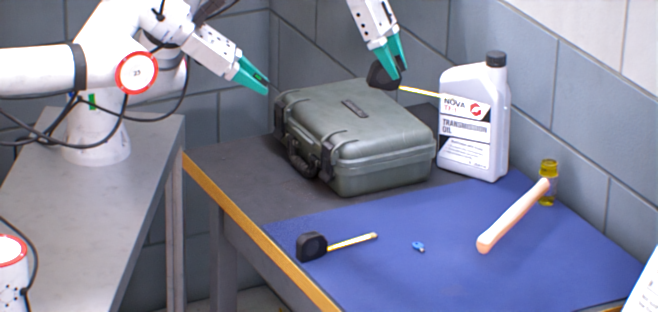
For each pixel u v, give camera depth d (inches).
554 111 143.96
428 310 129.20
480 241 133.76
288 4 184.08
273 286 143.99
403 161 144.58
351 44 173.24
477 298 130.84
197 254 196.70
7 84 119.43
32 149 158.36
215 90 189.45
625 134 135.92
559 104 143.14
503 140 146.16
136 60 123.41
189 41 127.88
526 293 131.63
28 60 120.09
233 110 191.45
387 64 131.21
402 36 163.97
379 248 136.96
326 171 143.86
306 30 181.45
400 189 145.84
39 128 162.09
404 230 139.55
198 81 188.08
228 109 191.12
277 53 188.60
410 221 140.85
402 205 143.15
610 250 137.58
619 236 139.06
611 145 137.80
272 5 187.55
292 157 148.80
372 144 143.10
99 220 147.30
